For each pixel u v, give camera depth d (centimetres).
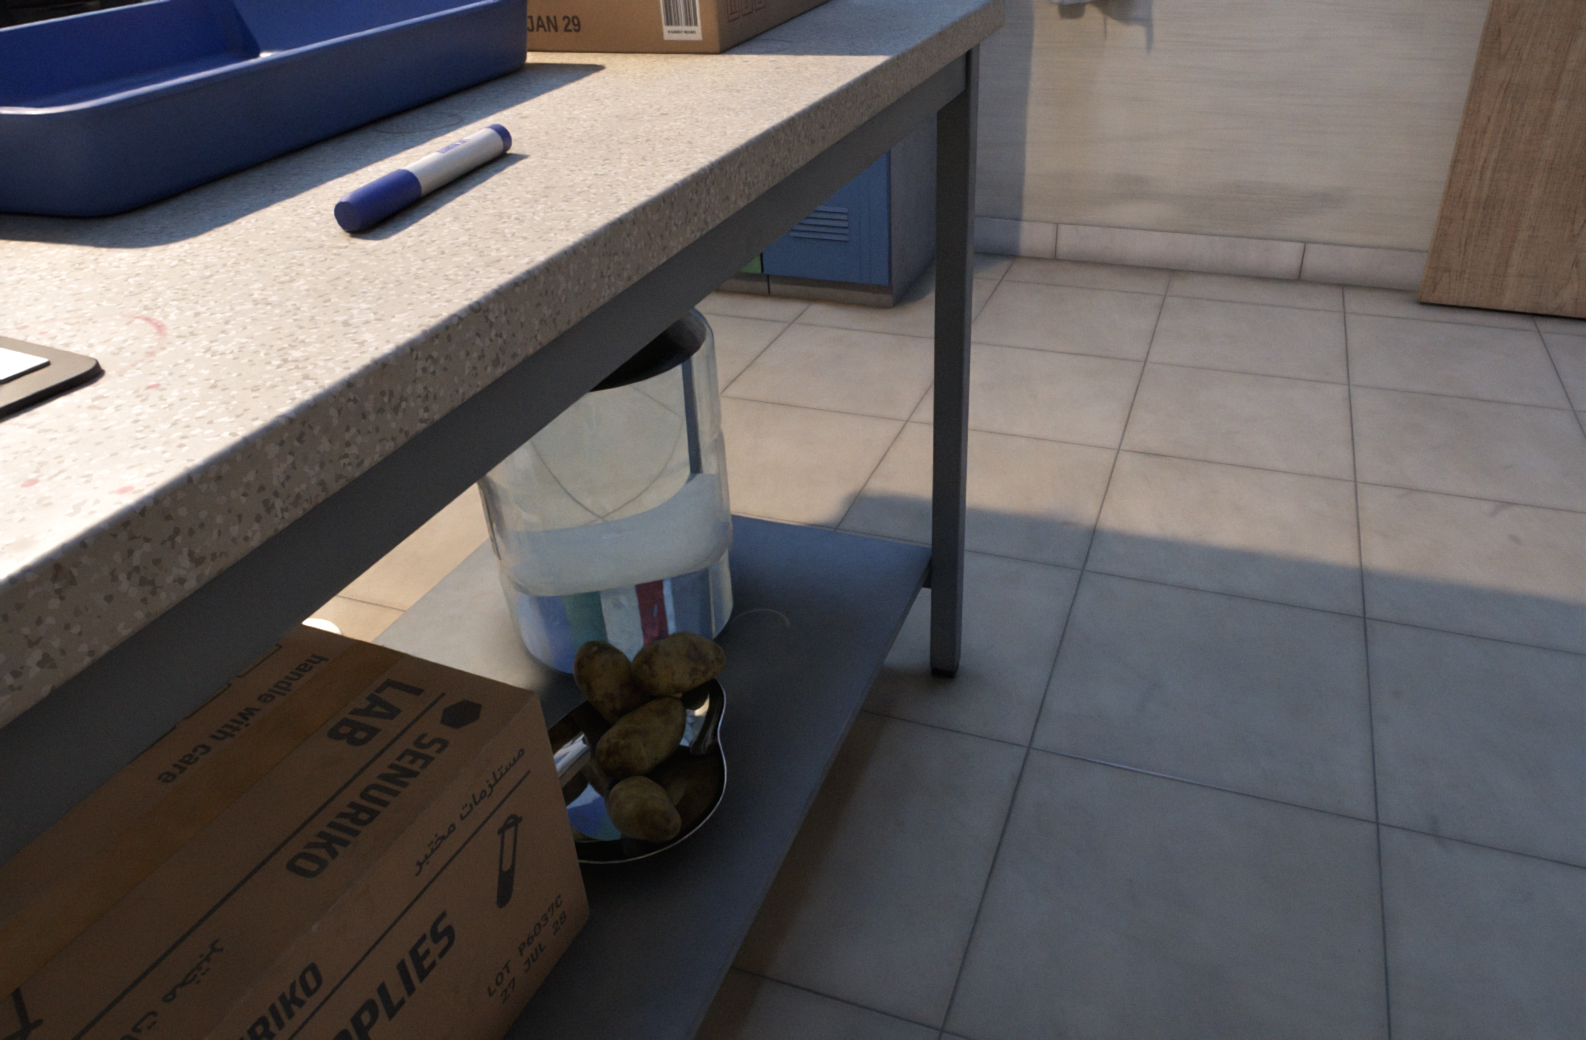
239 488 30.8
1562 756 131.5
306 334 37.1
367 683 82.8
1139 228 276.2
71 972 62.1
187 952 63.1
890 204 246.7
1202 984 107.6
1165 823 125.0
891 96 79.1
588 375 51.5
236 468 30.6
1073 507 183.0
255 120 56.0
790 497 188.6
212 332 37.6
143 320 38.8
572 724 110.9
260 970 61.9
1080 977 108.7
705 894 96.5
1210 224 269.9
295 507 32.8
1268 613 157.1
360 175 54.8
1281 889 116.7
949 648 144.7
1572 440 196.8
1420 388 216.4
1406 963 108.6
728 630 128.2
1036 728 138.8
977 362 233.1
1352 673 145.6
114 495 28.2
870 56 78.5
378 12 81.1
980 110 274.9
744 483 193.2
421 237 45.8
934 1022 105.2
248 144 56.0
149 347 36.6
